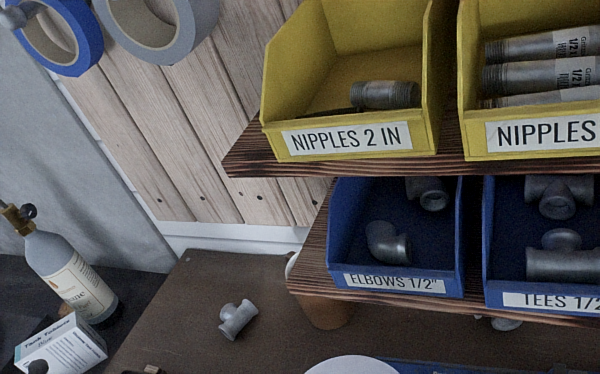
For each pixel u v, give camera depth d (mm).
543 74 295
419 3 398
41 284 1097
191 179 711
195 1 422
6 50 673
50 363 800
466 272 415
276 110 348
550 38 321
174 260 928
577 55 318
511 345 549
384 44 435
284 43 361
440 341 583
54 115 739
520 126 258
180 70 568
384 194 526
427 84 282
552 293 336
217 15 467
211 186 705
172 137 660
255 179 657
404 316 627
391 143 305
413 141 299
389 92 339
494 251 419
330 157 332
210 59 540
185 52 455
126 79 613
